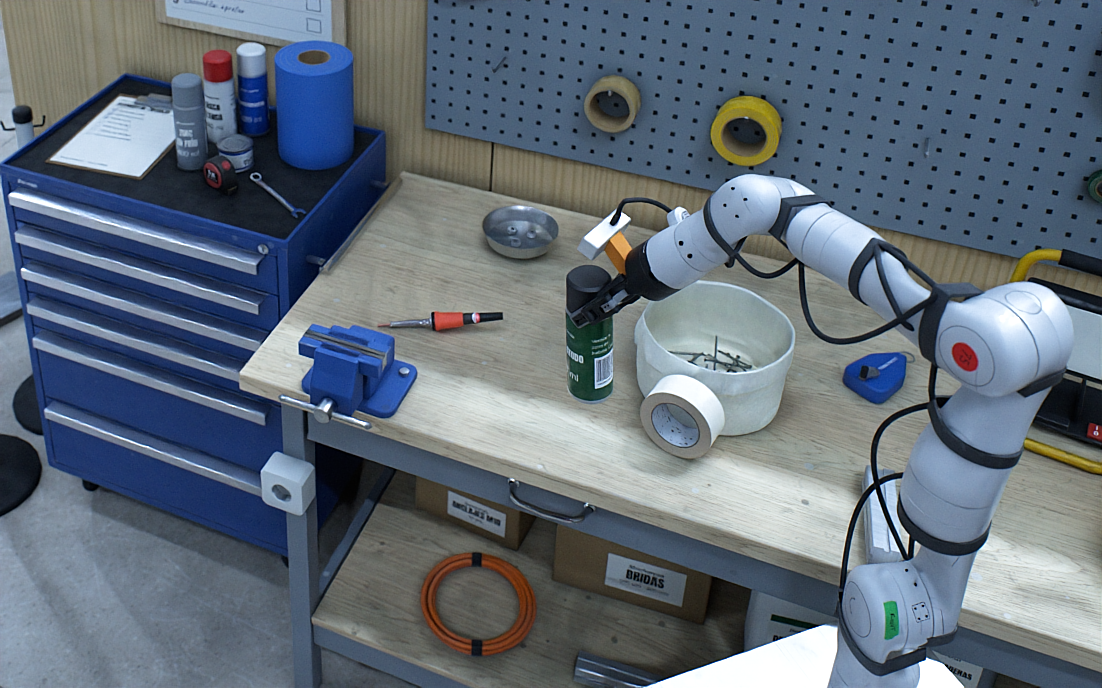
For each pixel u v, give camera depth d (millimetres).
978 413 1219
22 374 3356
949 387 2012
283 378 2040
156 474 2713
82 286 2497
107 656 2565
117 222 2373
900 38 2054
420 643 2308
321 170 2482
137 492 2774
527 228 2411
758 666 1638
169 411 2596
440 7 2413
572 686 2226
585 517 1897
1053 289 1847
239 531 2676
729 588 2416
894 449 1887
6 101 4781
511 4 2343
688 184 2346
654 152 2347
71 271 2539
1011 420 1200
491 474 1979
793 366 2060
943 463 1233
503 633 2327
